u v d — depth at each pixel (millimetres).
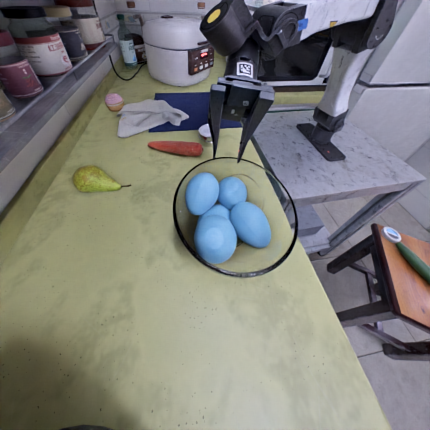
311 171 559
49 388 208
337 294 867
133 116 612
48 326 245
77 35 423
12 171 339
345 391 215
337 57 454
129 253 315
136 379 216
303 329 253
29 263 299
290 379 220
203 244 224
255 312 265
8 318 250
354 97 775
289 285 290
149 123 592
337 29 422
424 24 590
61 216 360
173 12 1025
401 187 567
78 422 193
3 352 227
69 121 519
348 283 902
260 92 247
